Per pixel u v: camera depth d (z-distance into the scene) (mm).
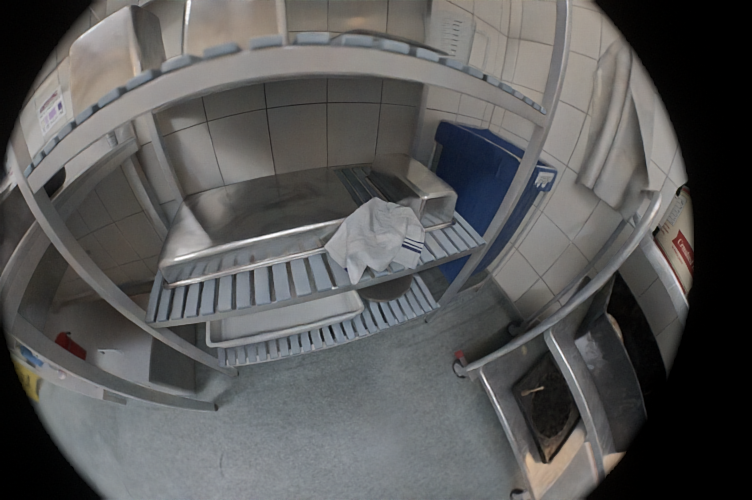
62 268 317
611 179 262
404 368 762
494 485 289
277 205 460
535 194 540
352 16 367
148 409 468
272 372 733
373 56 140
